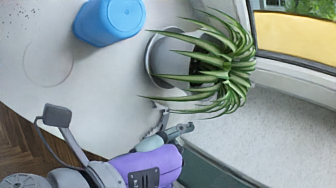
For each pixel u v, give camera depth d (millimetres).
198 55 156
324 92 208
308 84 232
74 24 161
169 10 268
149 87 295
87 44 191
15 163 672
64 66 178
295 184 213
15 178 71
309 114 273
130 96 271
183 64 190
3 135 596
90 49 197
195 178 908
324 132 229
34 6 122
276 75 285
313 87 225
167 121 351
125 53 238
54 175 96
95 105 228
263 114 343
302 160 232
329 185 162
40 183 82
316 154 218
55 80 174
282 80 282
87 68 202
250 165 292
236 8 229
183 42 203
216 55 162
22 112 148
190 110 192
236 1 218
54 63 167
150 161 164
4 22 101
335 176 162
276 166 259
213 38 235
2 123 586
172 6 270
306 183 199
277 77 287
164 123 346
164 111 334
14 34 116
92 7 120
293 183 217
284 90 299
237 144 336
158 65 248
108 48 215
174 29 270
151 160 165
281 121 308
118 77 243
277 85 305
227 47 176
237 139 343
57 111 109
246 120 359
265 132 316
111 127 261
